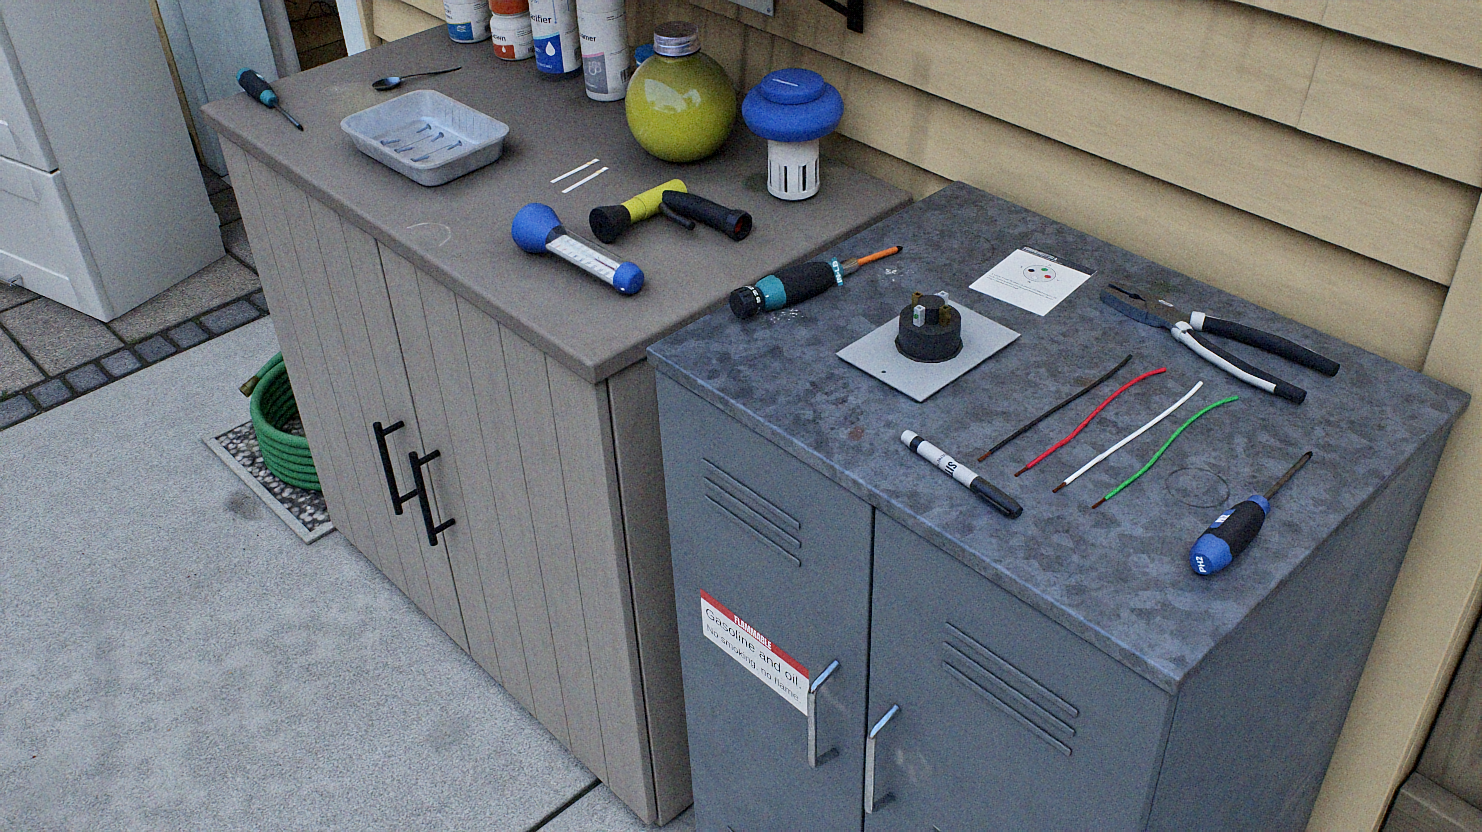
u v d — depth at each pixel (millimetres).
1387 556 1317
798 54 1767
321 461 2315
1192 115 1369
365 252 1749
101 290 3040
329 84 1994
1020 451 1202
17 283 3220
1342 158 1272
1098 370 1295
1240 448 1195
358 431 2094
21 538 2505
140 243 3092
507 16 1999
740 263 1550
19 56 2718
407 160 1700
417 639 2268
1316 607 1208
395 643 2262
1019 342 1336
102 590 2388
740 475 1332
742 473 1328
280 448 2522
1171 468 1177
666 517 1623
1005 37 1505
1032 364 1306
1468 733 1502
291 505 2544
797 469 1251
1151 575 1074
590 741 1933
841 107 1598
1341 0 1195
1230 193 1364
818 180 1665
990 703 1186
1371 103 1219
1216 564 1052
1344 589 1252
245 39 3518
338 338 1973
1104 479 1168
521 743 2086
